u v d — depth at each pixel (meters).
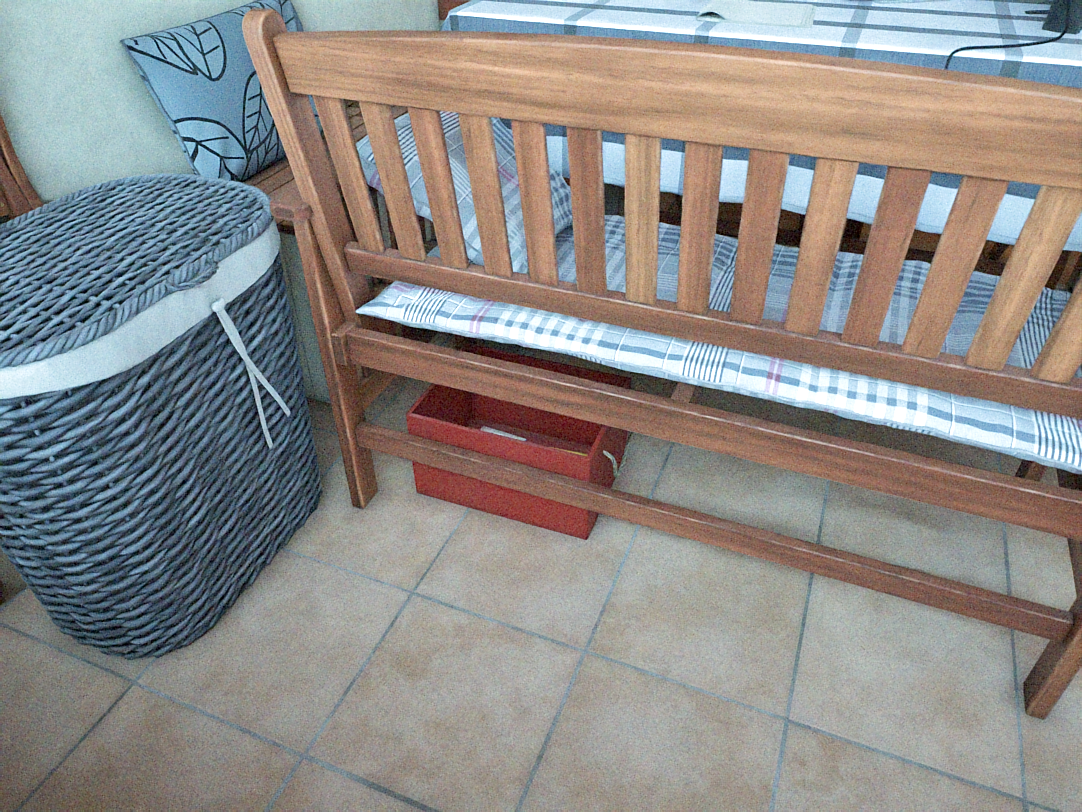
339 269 1.243
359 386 1.429
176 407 1.118
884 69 0.751
